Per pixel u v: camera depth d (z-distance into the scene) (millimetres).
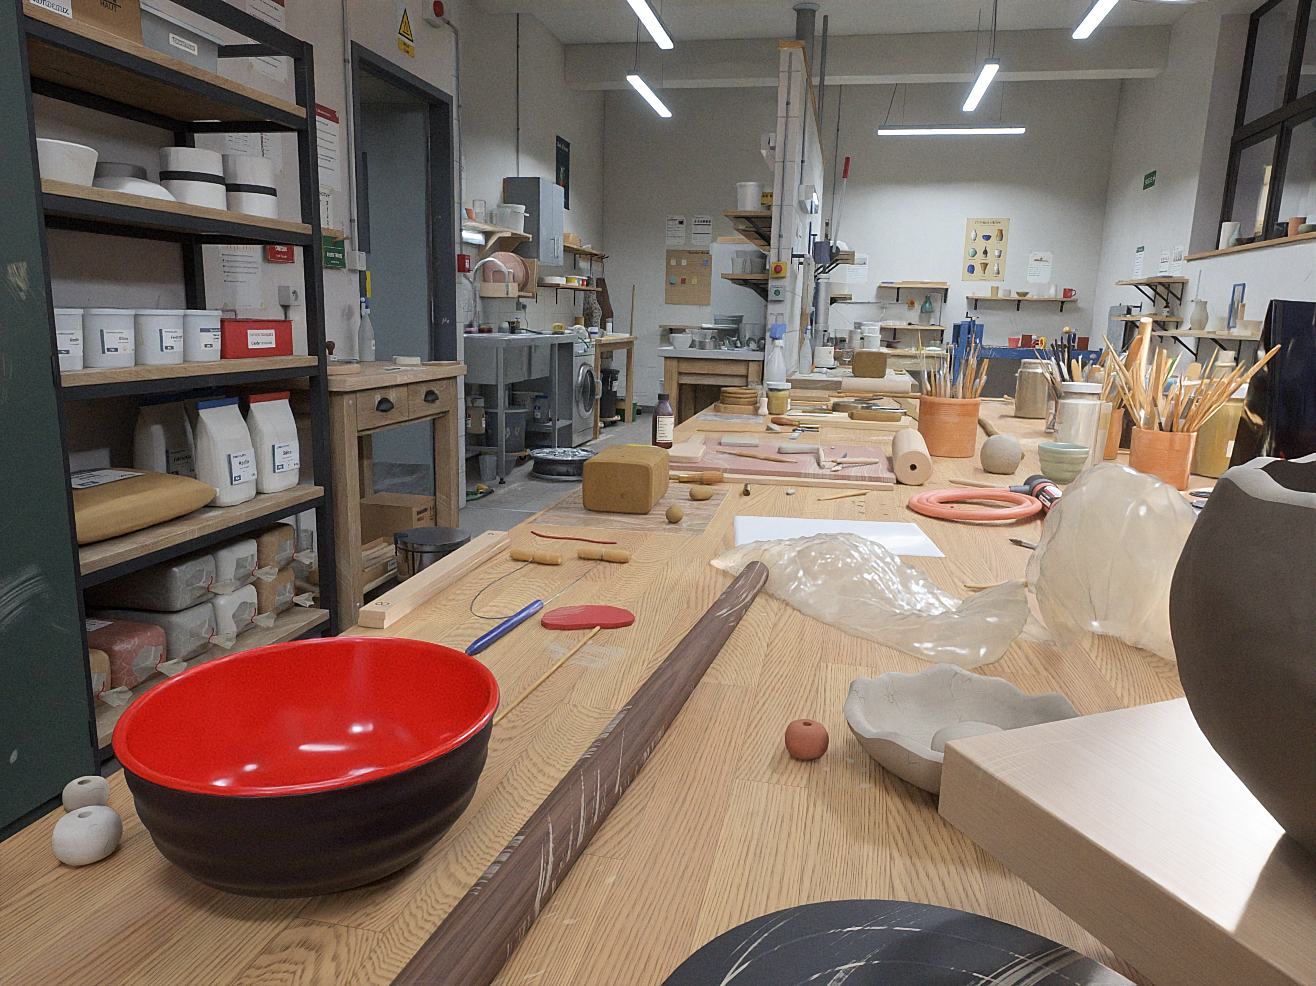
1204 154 6176
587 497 1246
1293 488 363
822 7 6819
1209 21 6209
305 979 370
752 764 559
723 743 585
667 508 1284
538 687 664
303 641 526
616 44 7864
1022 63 7237
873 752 529
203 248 2812
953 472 1667
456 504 3682
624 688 666
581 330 7248
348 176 3580
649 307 9581
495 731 593
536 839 420
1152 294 6996
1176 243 6549
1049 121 8462
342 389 2767
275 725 517
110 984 365
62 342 1858
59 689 1800
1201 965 280
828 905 388
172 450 2483
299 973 374
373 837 390
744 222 4708
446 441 3591
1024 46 7212
